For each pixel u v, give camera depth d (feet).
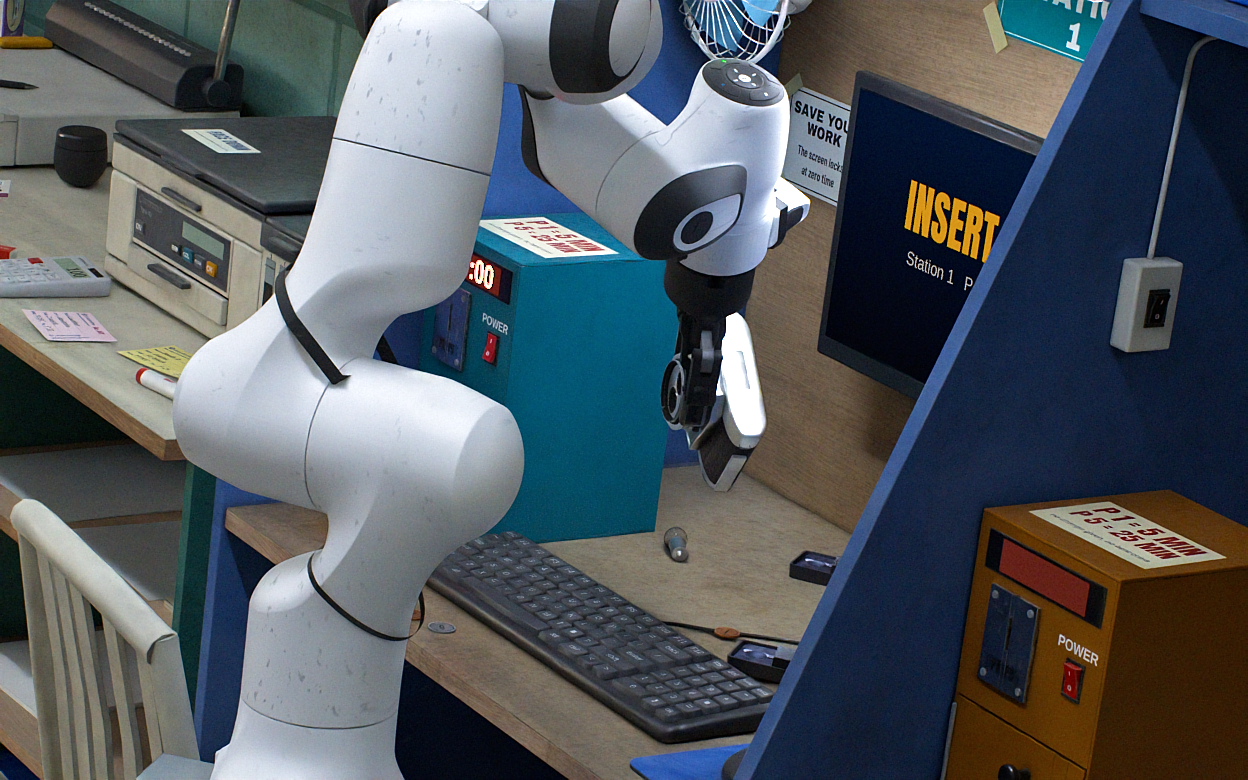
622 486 10.981
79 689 9.823
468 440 7.566
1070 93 8.590
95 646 9.550
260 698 7.867
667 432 11.720
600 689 9.649
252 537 10.703
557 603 10.162
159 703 9.146
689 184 9.064
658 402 10.958
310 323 7.691
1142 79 8.644
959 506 8.742
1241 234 9.001
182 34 15.265
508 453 7.635
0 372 12.966
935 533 8.724
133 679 13.003
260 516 10.794
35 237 13.085
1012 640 8.681
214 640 10.964
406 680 11.428
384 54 7.665
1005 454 8.775
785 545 11.142
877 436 11.186
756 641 10.273
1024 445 8.802
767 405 11.674
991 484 8.780
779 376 11.608
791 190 9.669
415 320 11.016
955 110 10.314
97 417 13.250
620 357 10.821
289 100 14.490
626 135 9.136
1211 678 8.634
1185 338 9.004
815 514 11.483
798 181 11.440
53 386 13.105
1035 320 8.692
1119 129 8.653
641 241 9.106
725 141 9.130
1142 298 8.773
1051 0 10.357
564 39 7.814
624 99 9.252
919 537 8.698
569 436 10.804
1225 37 8.325
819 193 11.351
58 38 15.163
